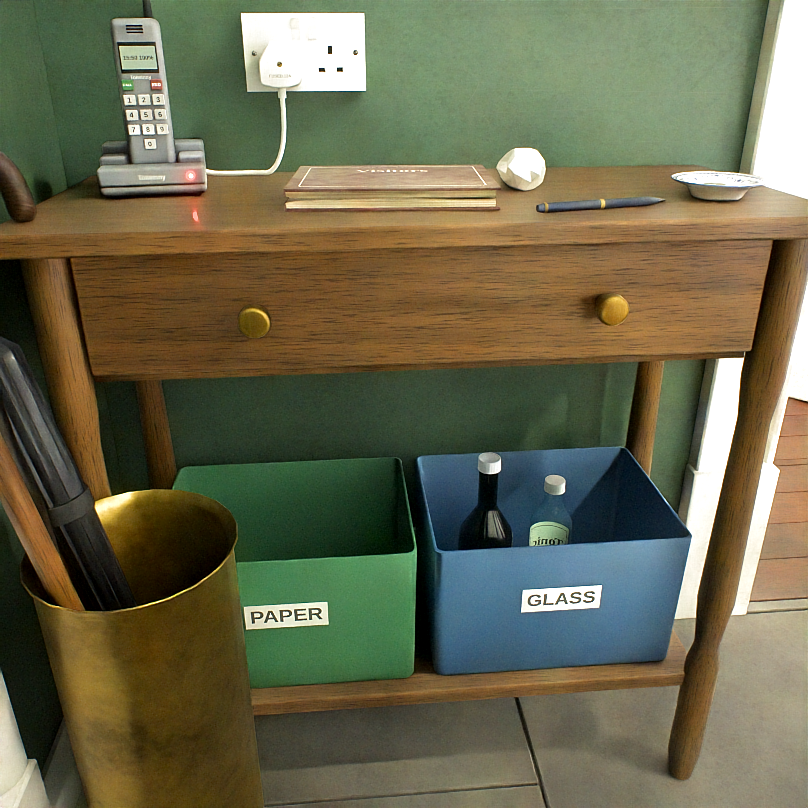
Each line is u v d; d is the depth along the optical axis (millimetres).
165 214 733
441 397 1171
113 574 731
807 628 1330
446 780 1058
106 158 817
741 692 1199
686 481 1260
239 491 1115
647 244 734
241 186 882
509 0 950
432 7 946
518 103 1002
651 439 1146
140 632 637
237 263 708
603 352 777
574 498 1170
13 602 788
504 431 1205
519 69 984
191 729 702
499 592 937
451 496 1150
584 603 955
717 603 922
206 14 928
